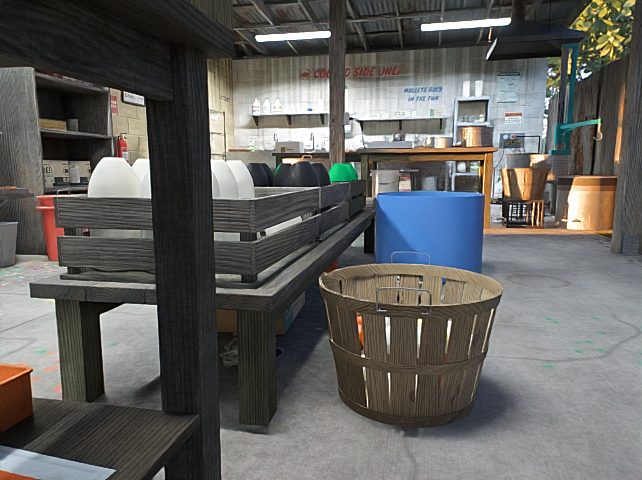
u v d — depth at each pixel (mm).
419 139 8663
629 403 1218
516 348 1578
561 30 5995
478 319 1061
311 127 9052
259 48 8697
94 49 533
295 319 1881
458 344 1051
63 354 1197
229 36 759
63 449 673
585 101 6298
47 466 634
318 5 7149
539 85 8125
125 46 586
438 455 993
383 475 929
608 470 951
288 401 1220
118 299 1094
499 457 988
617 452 1010
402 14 7382
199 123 729
